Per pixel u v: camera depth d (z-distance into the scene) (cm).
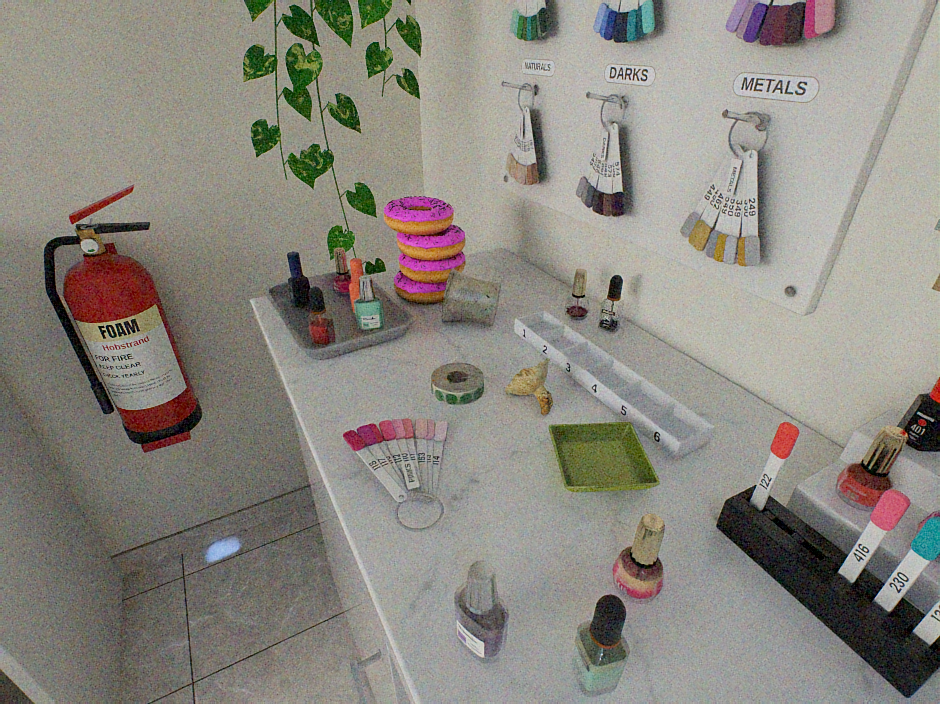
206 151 100.7
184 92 94.5
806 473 48.5
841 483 41.6
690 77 53.9
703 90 53.0
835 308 48.9
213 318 116.8
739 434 53.2
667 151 58.9
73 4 81.9
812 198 46.4
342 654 119.1
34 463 103.8
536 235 89.7
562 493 46.4
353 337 70.1
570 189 75.7
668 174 59.7
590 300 80.2
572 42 67.5
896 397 46.2
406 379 61.8
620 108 63.1
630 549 37.1
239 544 144.9
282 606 129.1
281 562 140.0
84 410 112.4
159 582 134.6
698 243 56.2
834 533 41.3
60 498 111.4
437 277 75.4
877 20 38.8
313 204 115.7
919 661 30.5
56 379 106.7
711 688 32.4
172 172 99.6
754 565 40.0
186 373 109.4
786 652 34.3
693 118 54.9
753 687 32.5
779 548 37.7
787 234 49.3
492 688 32.5
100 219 97.4
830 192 45.0
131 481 125.6
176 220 103.8
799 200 47.5
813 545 37.7
